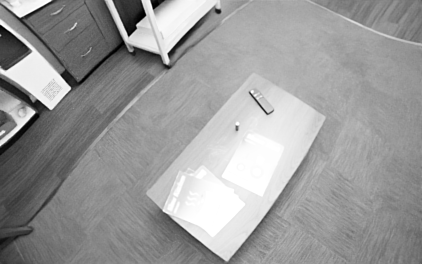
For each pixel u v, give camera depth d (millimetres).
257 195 992
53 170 1607
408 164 1346
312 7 2218
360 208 1263
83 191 1510
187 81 1844
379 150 1420
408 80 1669
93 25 1639
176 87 1828
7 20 1485
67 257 1292
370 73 1739
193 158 1098
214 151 1104
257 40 1992
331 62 1821
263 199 981
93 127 1745
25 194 1530
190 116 1698
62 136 1744
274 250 1234
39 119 1868
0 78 1601
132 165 1570
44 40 1356
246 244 1273
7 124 1640
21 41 1419
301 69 1805
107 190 1502
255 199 985
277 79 1776
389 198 1261
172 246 1306
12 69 1384
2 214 1473
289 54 1889
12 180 1600
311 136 1087
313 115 1136
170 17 1776
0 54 1374
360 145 1459
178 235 1336
